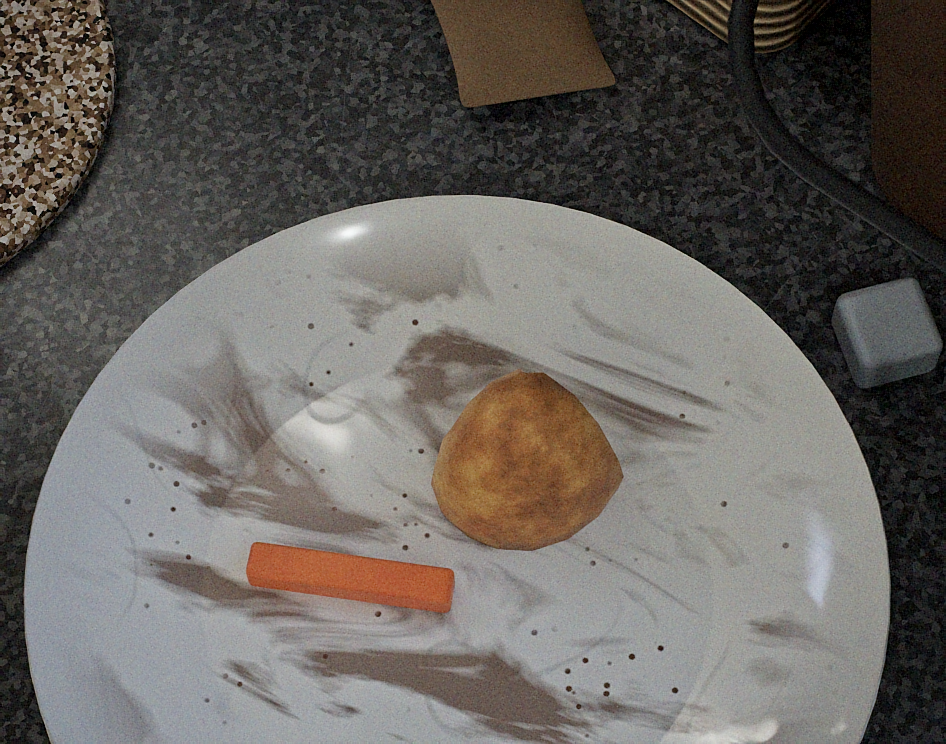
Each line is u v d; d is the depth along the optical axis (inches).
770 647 29.79
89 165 33.85
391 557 30.60
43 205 33.35
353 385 31.65
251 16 35.15
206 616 30.27
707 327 31.46
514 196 33.81
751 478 30.77
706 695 29.71
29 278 33.30
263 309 31.68
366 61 34.80
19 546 31.58
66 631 29.66
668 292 31.66
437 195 33.83
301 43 34.94
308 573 30.01
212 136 34.27
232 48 34.91
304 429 31.38
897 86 30.54
